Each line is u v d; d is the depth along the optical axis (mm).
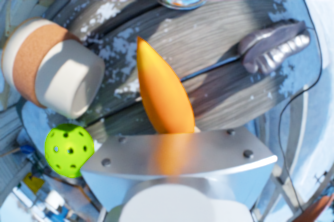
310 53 104
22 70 53
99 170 58
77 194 808
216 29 117
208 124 154
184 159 64
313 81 348
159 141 85
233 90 138
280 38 85
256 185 51
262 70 93
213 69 136
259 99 140
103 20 115
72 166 143
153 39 124
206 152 66
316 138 401
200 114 150
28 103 344
